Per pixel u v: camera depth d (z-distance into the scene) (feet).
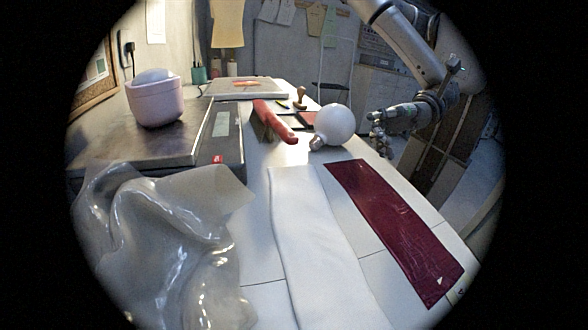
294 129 1.520
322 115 1.191
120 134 0.863
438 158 1.802
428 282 0.505
